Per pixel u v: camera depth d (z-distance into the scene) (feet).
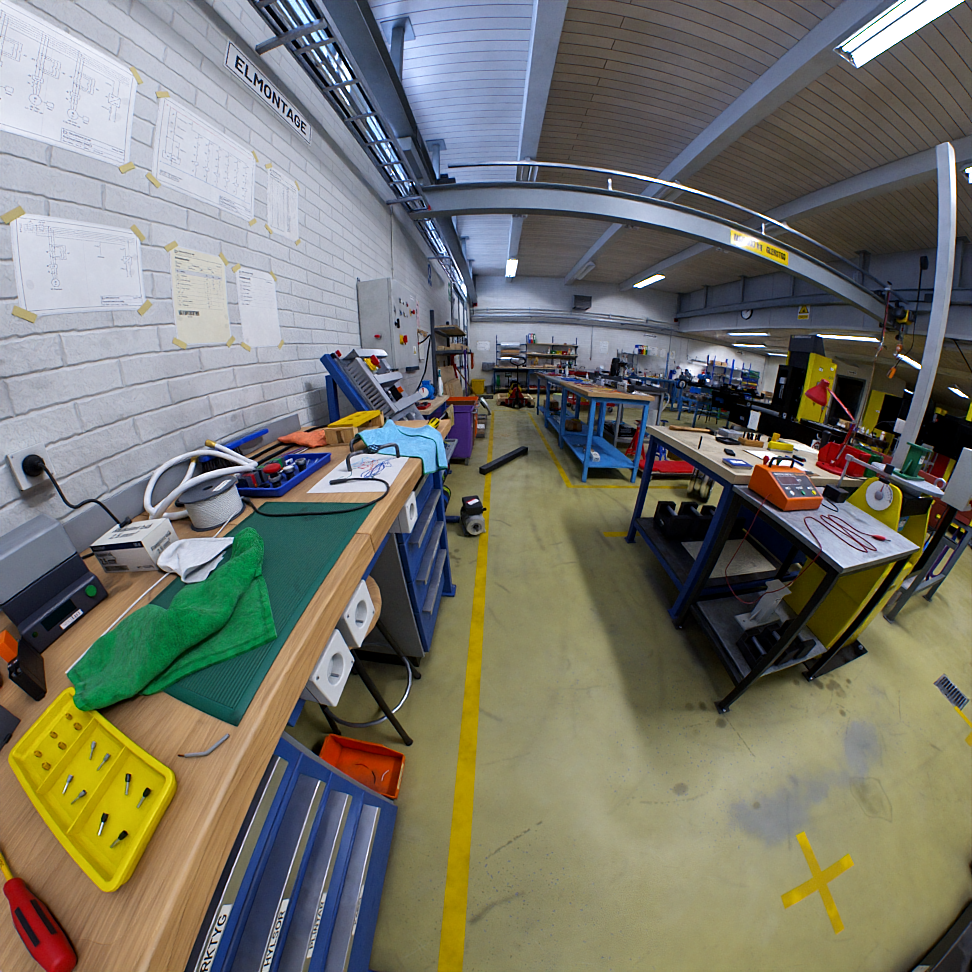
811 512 2.139
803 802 1.152
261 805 0.474
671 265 16.196
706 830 1.341
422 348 10.042
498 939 0.819
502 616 4.297
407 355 6.405
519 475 9.454
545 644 3.788
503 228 15.004
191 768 0.331
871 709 1.561
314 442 2.683
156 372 1.534
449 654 3.667
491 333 29.009
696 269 17.139
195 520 1.238
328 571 1.042
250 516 1.417
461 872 1.350
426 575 2.904
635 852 1.354
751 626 2.894
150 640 0.490
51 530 0.504
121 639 0.491
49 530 0.495
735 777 1.706
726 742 2.090
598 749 2.385
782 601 3.177
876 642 2.334
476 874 1.336
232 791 0.338
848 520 1.916
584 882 1.199
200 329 1.896
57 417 0.781
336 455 2.414
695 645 3.429
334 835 0.741
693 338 27.356
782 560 3.880
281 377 3.270
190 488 1.336
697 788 1.746
